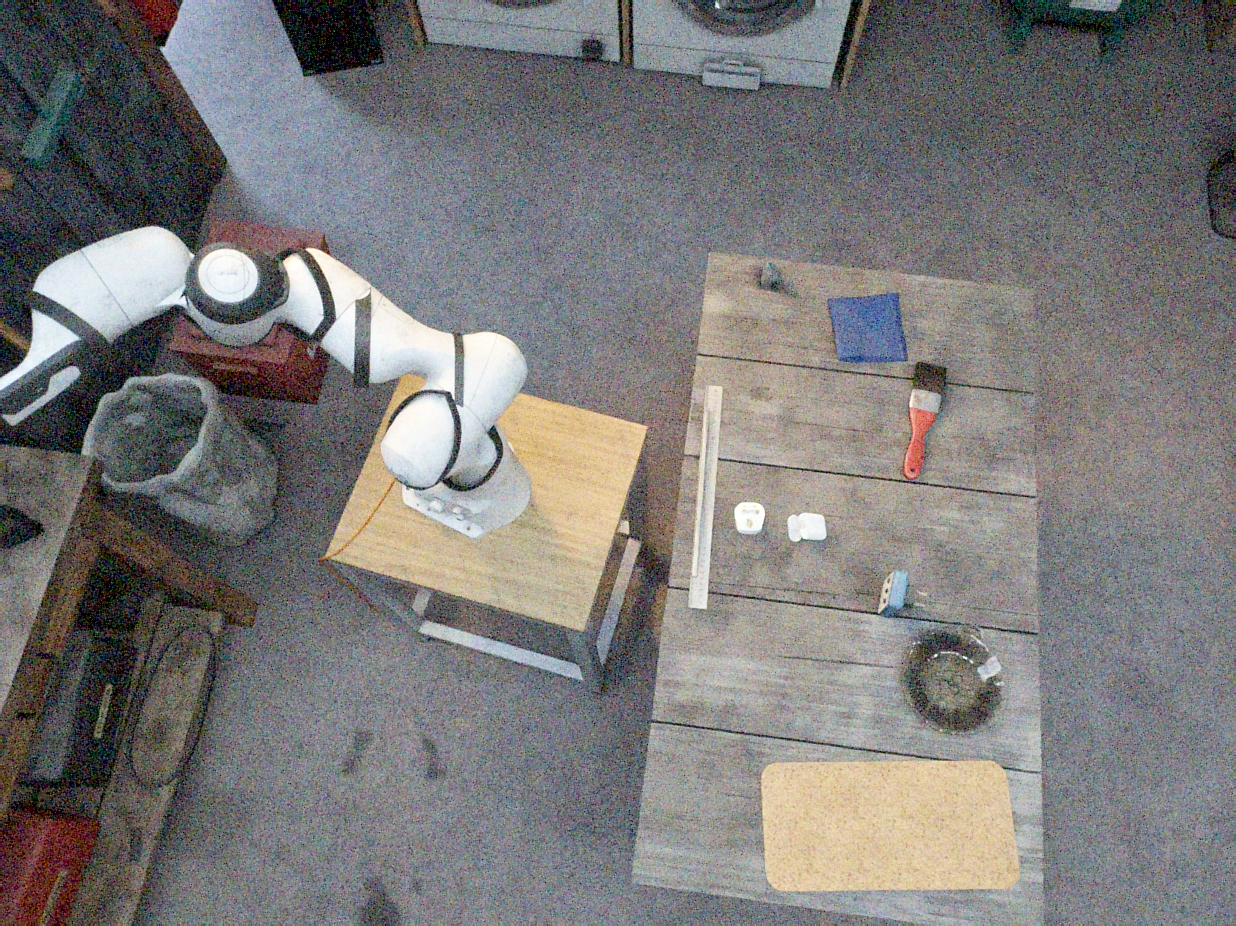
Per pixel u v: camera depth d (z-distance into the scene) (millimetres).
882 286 1745
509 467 1533
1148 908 2086
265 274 1198
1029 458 1625
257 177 2775
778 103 2874
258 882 2102
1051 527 2397
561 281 2651
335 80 2903
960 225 2719
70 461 1540
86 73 2147
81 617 2026
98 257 1176
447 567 1622
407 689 2252
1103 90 2893
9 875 1775
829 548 1567
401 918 2077
